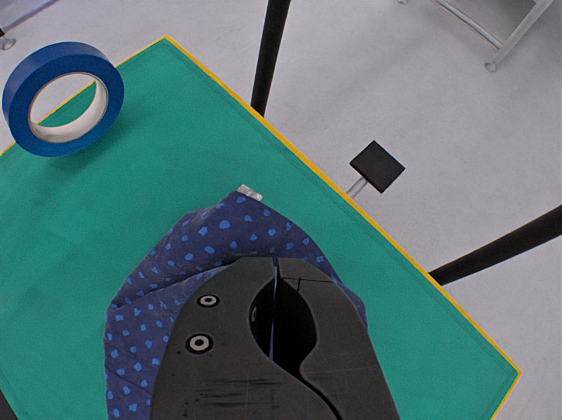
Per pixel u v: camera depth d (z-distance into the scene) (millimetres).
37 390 227
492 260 338
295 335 125
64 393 230
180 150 320
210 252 228
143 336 250
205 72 363
